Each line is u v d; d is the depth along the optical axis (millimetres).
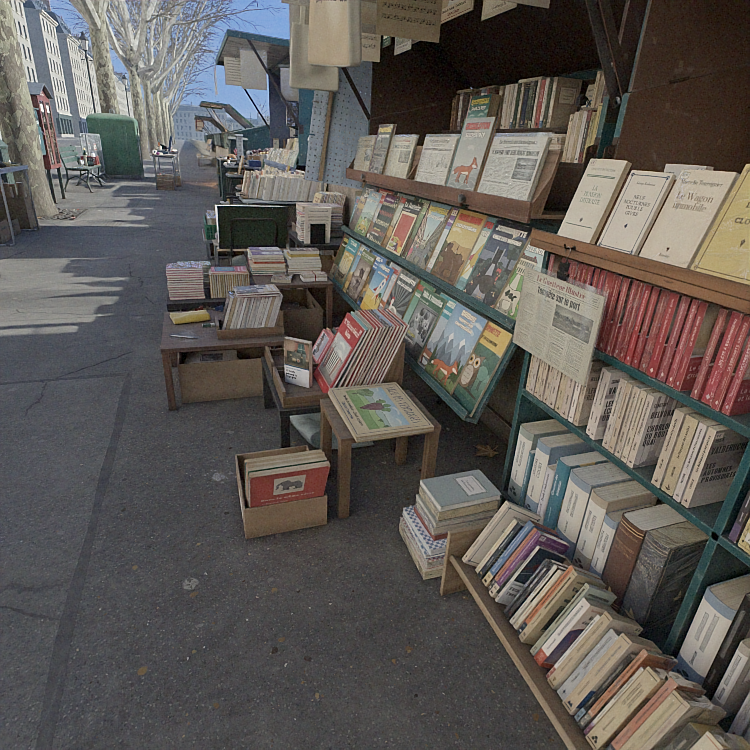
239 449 1946
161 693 1078
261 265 2848
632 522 1140
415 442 2062
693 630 1009
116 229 6293
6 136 6533
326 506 1559
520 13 2217
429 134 3145
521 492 1533
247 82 4616
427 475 1661
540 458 1431
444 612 1306
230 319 2221
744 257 862
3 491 1649
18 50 6347
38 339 2859
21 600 1271
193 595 1313
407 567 1440
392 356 1848
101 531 1507
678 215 999
